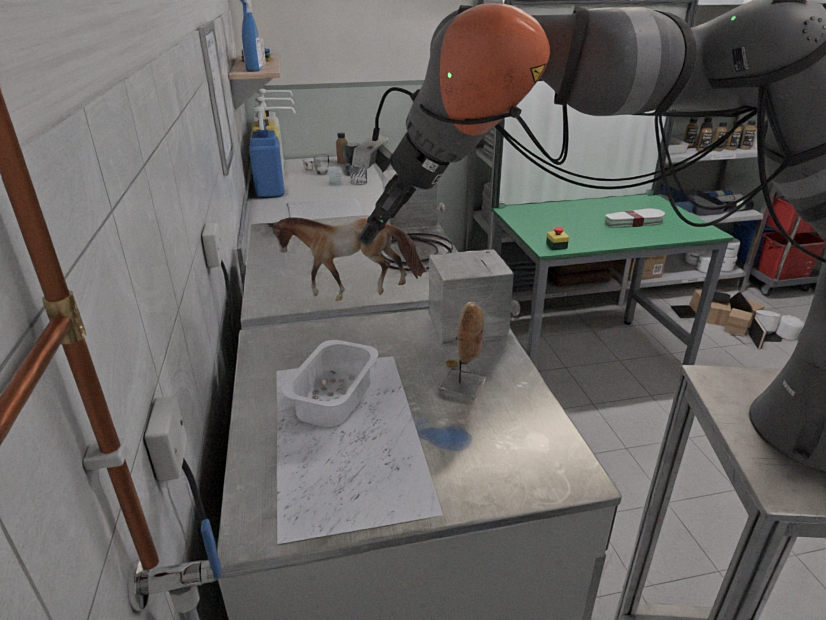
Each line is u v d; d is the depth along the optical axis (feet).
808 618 5.921
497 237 9.444
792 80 2.454
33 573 1.404
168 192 3.314
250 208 8.036
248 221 7.571
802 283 11.664
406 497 2.862
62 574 1.551
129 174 2.576
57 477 1.582
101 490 1.877
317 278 4.975
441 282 3.906
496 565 2.924
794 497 3.159
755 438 3.565
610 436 8.287
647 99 2.516
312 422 3.314
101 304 2.057
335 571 2.690
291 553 2.591
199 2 5.697
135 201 2.625
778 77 2.453
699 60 2.697
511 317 11.213
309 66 9.659
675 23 2.464
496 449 3.157
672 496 7.323
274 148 8.076
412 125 2.556
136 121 2.789
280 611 2.745
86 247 1.973
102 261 2.114
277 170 8.226
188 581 2.093
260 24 9.217
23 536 1.377
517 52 2.227
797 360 3.415
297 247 5.553
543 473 3.002
